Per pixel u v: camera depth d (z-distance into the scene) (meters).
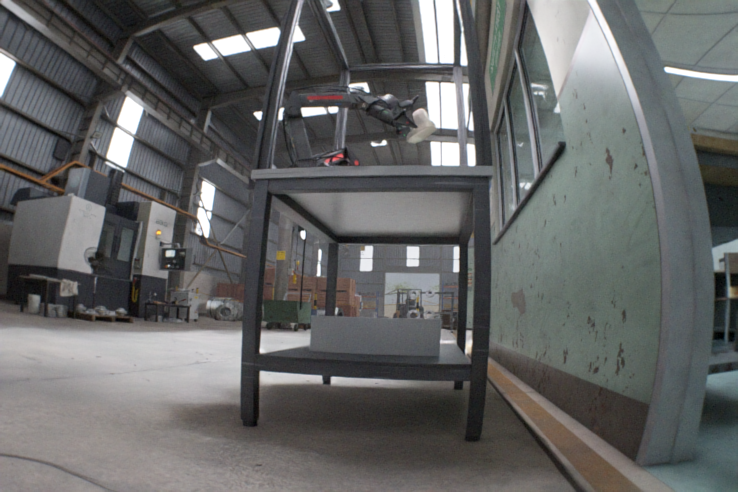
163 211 9.028
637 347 0.763
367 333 1.236
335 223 1.695
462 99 2.020
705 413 0.852
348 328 1.247
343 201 1.365
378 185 1.103
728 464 0.536
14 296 6.253
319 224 1.662
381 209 1.452
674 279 0.651
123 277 8.081
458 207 1.388
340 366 1.028
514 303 2.349
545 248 1.671
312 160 1.437
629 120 0.789
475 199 1.060
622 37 0.755
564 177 1.372
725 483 0.477
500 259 2.983
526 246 2.065
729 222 1.031
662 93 0.705
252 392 1.045
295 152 1.444
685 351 0.620
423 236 1.904
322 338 1.252
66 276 6.364
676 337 0.629
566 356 1.284
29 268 6.284
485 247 1.034
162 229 9.018
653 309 0.711
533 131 2.016
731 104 3.028
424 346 1.206
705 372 0.601
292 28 1.253
